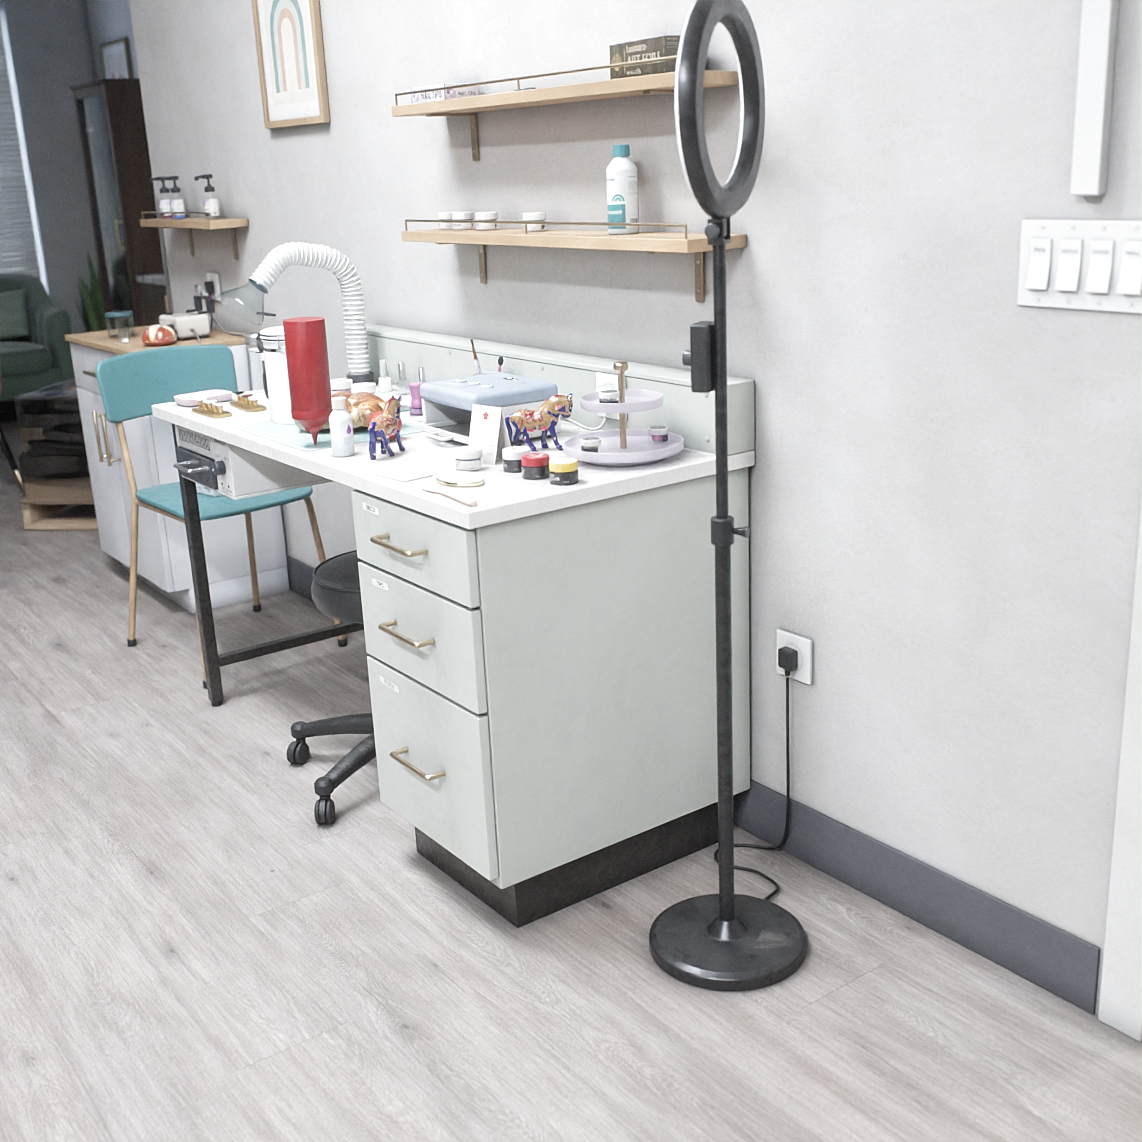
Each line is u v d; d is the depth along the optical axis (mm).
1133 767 1853
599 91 2289
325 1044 2022
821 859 2432
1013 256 1851
